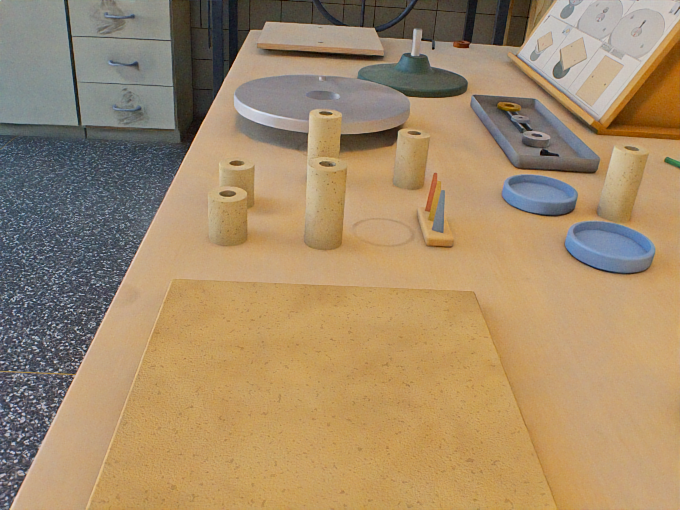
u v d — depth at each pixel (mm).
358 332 426
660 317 488
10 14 2726
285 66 1122
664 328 475
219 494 304
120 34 2782
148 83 2887
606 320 480
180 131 3089
